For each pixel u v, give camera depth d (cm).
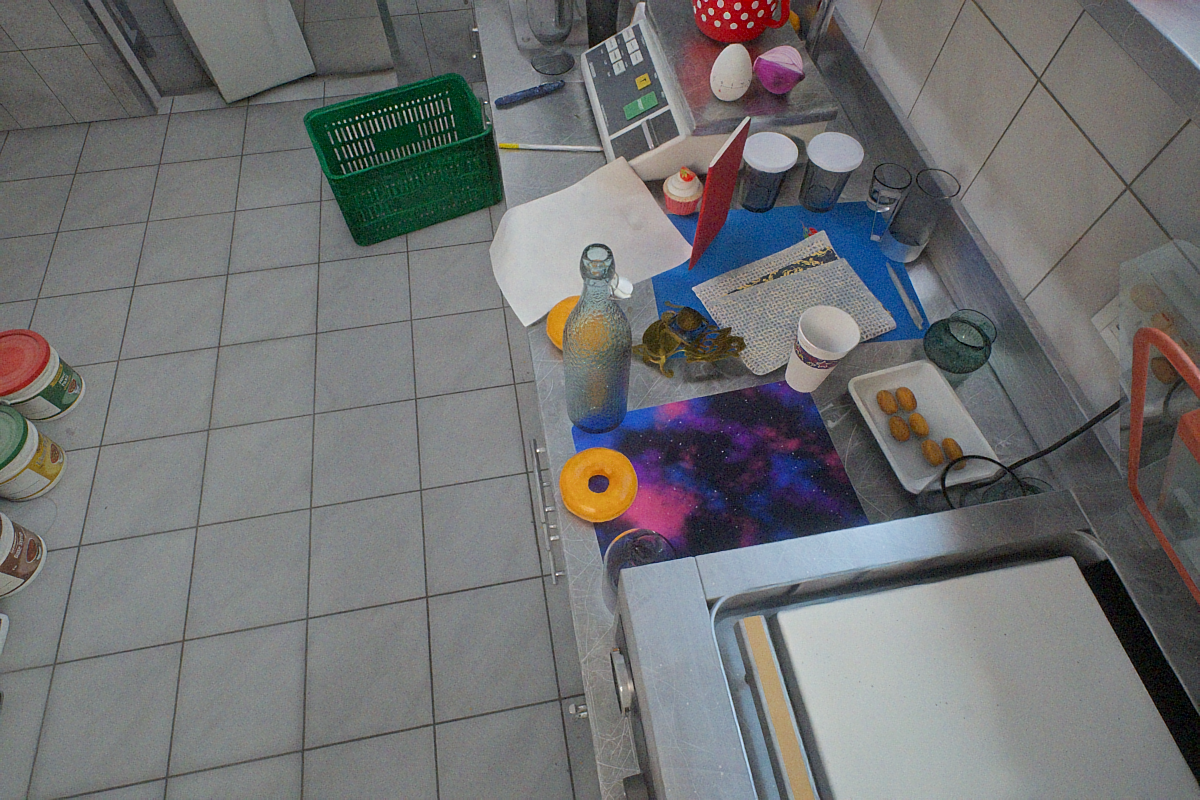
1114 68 74.4
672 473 89.1
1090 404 83.8
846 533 55.3
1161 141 70.5
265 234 230.3
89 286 217.9
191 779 148.1
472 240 230.0
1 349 182.5
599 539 84.4
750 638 51.4
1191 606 52.6
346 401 197.2
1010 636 53.3
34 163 246.8
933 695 51.0
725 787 46.0
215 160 248.7
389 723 154.2
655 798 52.1
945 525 55.7
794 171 119.1
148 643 162.5
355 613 166.6
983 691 51.2
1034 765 48.7
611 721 74.0
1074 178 81.8
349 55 282.0
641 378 96.7
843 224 112.6
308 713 155.1
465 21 251.8
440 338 209.1
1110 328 75.8
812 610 54.2
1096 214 79.5
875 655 52.5
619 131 115.2
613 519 85.7
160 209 235.7
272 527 177.5
